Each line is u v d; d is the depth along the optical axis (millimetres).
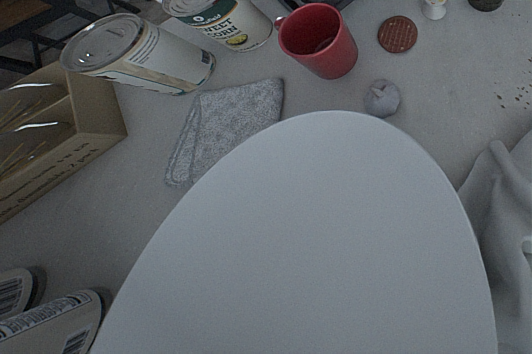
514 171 226
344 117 202
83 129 256
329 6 284
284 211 180
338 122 202
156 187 262
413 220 173
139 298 147
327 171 193
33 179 243
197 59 315
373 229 173
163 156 279
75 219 248
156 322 145
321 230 174
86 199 257
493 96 312
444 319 144
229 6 291
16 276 209
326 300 154
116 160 278
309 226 175
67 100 278
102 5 1499
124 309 143
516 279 161
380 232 172
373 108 272
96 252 233
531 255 207
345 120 201
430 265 159
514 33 366
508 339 152
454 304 146
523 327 145
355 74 333
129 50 241
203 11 268
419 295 153
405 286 156
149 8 1564
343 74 322
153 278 152
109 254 232
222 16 288
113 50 240
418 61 342
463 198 226
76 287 220
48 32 1389
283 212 180
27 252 234
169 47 279
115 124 290
